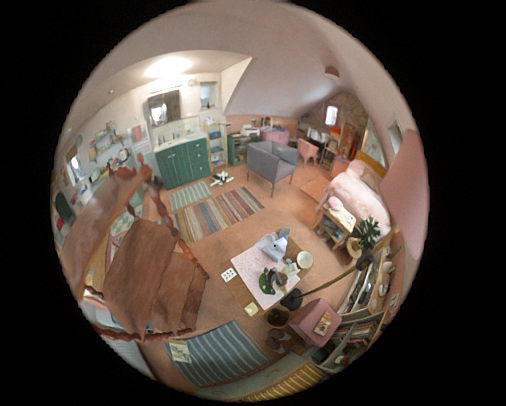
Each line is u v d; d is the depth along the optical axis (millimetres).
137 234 537
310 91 1914
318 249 1356
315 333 418
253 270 769
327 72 916
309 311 599
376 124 904
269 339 617
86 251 94
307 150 2833
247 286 684
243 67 1192
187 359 375
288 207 1953
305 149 2873
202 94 2071
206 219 1761
